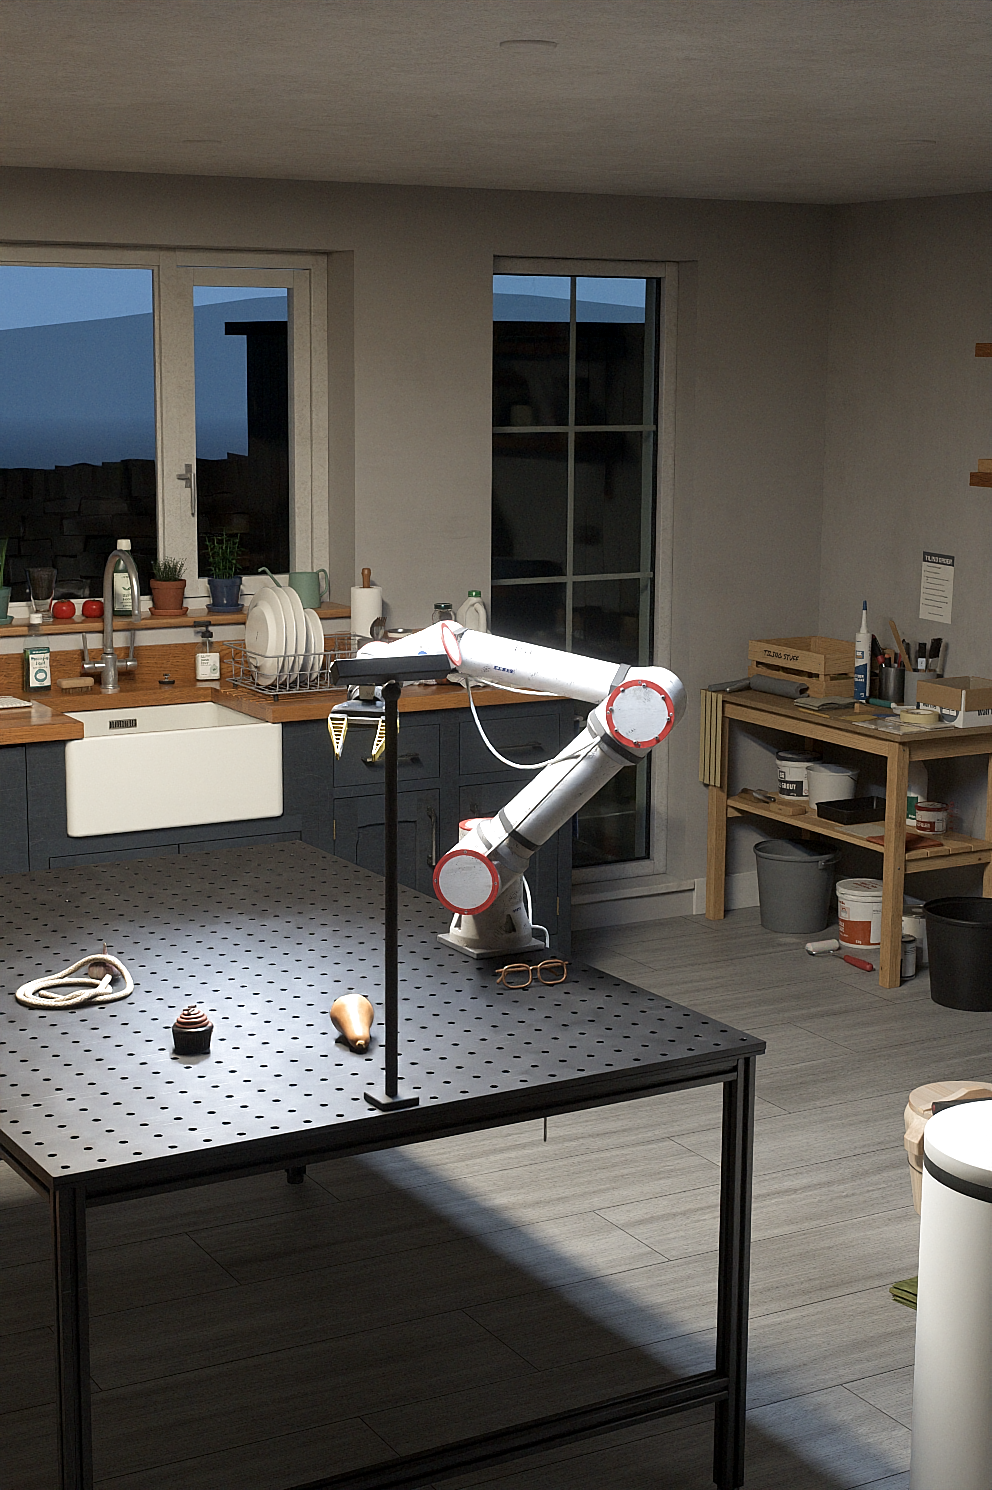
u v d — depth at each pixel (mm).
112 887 4455
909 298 6926
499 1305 4350
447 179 6262
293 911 4275
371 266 6459
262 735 5848
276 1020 3580
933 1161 3290
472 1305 4349
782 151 5318
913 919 6746
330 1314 4304
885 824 6484
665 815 7401
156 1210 4817
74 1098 3202
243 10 3158
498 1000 3699
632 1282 4462
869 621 7222
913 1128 4750
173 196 6136
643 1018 3605
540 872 6359
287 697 6020
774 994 6469
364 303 6466
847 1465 3734
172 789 5747
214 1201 4870
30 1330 4225
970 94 4122
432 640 3825
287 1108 3166
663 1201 4888
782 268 7163
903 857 6484
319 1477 3682
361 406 6512
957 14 3150
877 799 7093
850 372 7206
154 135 5024
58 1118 3119
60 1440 3001
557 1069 3346
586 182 6339
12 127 4863
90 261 6234
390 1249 4617
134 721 6117
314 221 6350
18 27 3341
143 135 5026
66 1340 2956
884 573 7137
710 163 5671
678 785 7335
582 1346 4173
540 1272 4507
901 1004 6378
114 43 3510
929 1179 3307
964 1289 3244
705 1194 4930
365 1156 5148
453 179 6261
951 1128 3331
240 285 6475
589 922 7191
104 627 6134
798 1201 4893
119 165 5858
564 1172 5056
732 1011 6300
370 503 6575
